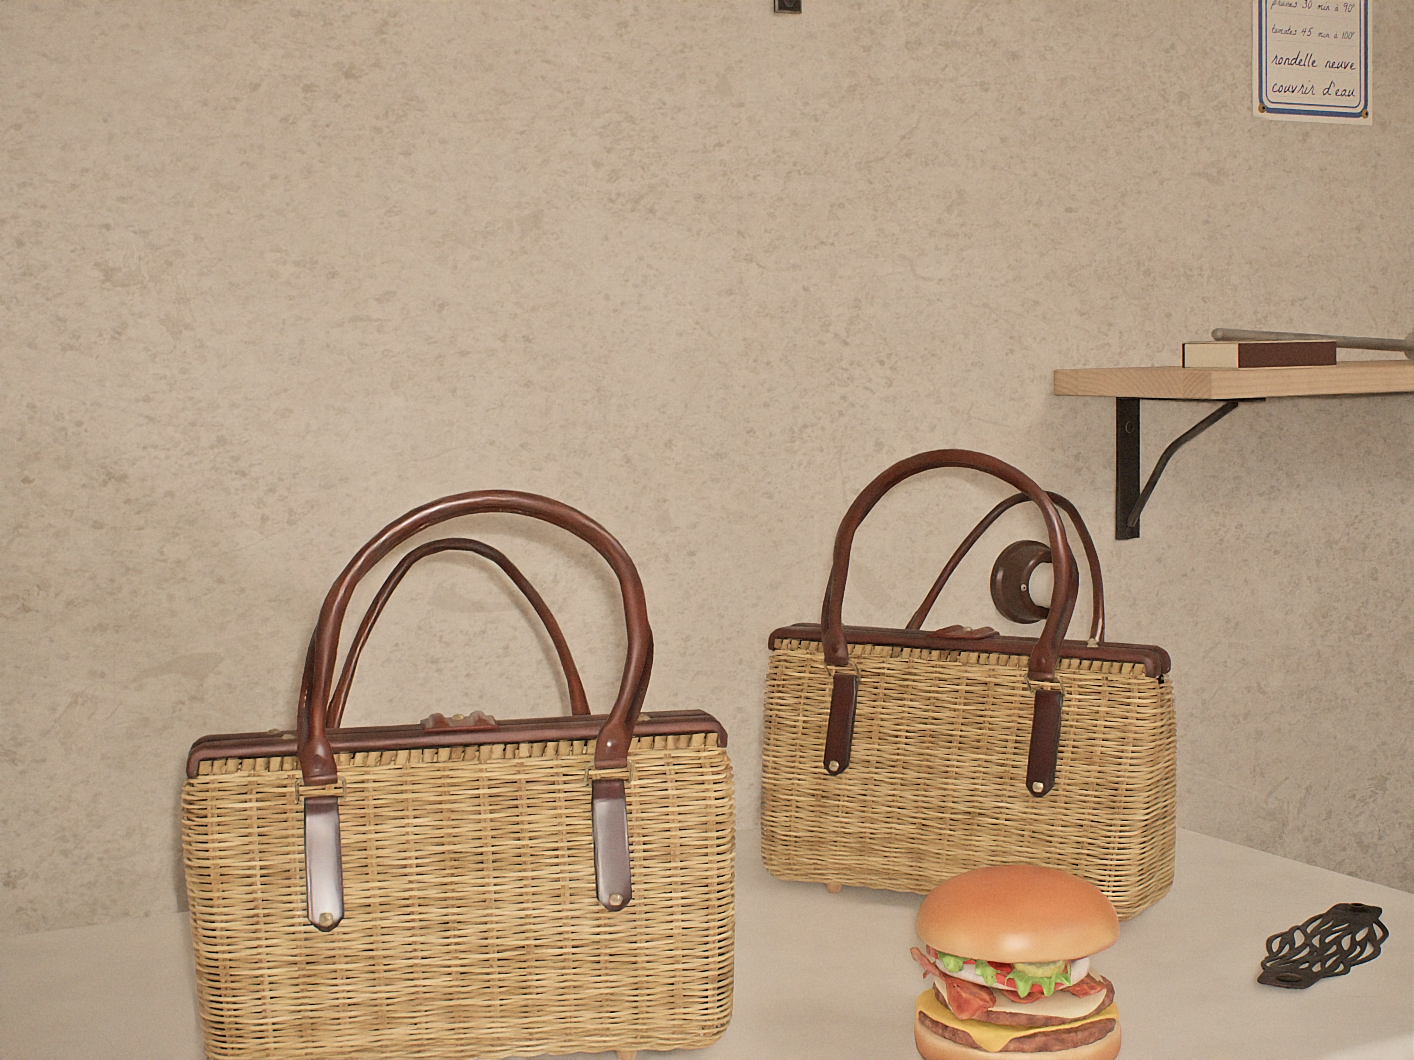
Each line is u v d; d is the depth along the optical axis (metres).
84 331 1.402
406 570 1.168
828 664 1.405
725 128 1.627
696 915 1.072
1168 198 1.846
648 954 1.065
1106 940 1.039
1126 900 1.279
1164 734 1.293
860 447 1.707
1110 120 1.809
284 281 1.467
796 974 1.216
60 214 1.389
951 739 1.343
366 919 1.041
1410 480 2.015
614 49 1.577
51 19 1.377
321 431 1.487
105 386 1.412
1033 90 1.767
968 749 1.337
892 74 1.698
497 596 1.561
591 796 1.072
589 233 1.577
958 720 1.343
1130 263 1.830
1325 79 1.924
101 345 1.408
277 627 1.481
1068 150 1.789
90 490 1.411
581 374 1.582
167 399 1.433
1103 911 1.047
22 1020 1.152
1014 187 1.764
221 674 1.464
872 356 1.707
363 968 1.036
